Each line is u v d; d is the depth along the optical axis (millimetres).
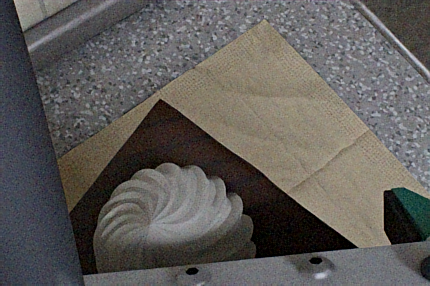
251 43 427
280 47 426
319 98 413
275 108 409
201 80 414
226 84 415
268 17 437
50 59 410
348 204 387
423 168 399
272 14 438
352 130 405
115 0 406
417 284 102
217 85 414
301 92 414
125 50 422
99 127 401
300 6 441
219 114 406
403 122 410
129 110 406
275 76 418
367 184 392
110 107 406
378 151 401
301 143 401
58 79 412
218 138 399
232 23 434
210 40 428
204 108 407
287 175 391
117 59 420
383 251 112
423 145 405
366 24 438
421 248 112
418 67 424
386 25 433
